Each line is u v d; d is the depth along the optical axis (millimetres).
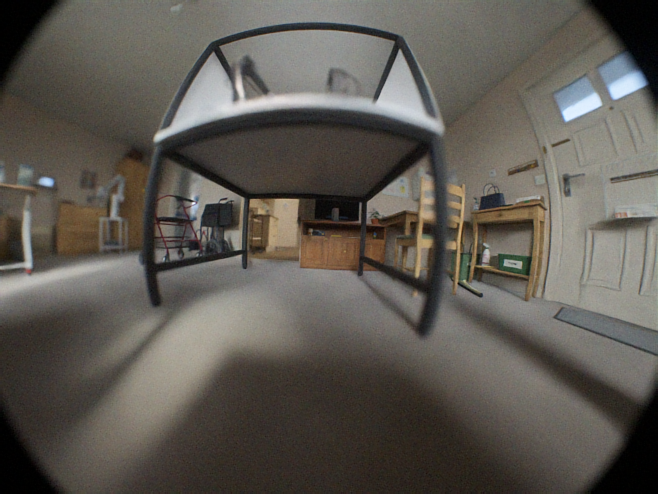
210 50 298
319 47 637
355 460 88
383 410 182
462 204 746
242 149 572
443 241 391
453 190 725
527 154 427
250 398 197
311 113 365
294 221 5010
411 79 411
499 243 866
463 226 1304
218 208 1652
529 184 484
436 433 99
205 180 1920
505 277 764
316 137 519
